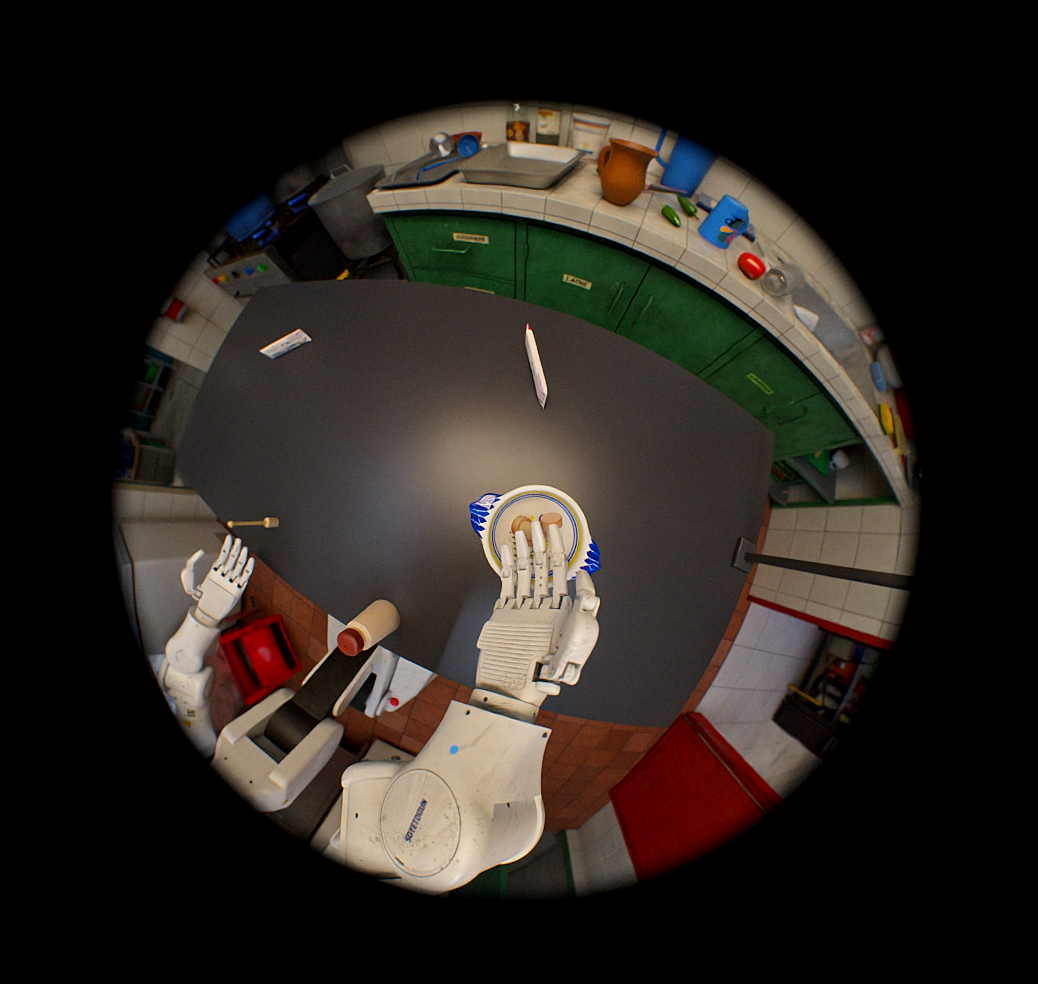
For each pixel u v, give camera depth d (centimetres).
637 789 86.4
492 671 15.7
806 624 106.7
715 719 103.9
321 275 65.5
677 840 41.1
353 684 47.7
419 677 71.4
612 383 36.8
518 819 7.2
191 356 58.8
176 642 14.4
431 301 38.0
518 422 36.4
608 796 100.5
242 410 37.2
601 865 56.0
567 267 47.1
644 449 36.2
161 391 113.9
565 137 26.9
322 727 33.2
